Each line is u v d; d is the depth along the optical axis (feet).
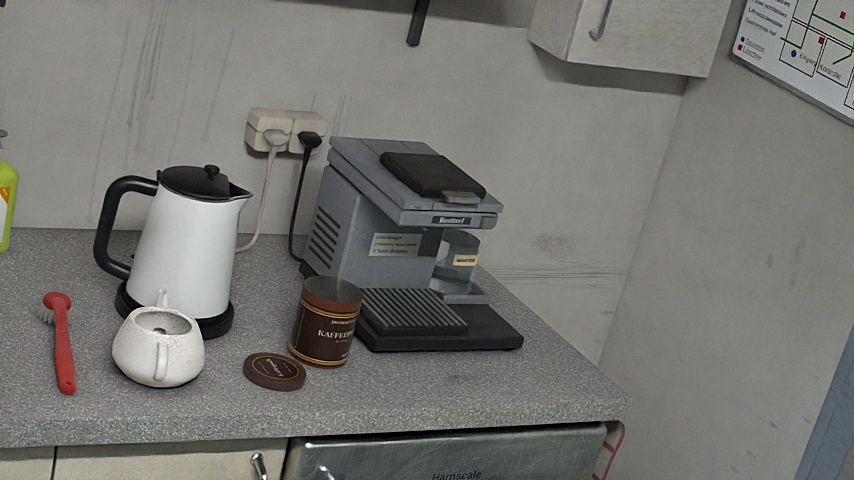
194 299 7.426
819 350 9.012
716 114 9.805
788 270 9.244
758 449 9.422
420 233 8.260
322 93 8.760
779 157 9.324
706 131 9.883
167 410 6.792
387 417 7.359
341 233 8.103
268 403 7.091
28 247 7.983
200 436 6.874
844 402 8.779
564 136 9.748
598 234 10.251
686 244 10.030
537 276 10.150
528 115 9.538
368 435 7.426
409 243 8.251
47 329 7.200
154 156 8.416
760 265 9.449
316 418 7.151
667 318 10.174
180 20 8.137
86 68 7.994
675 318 10.106
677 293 10.095
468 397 7.662
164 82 8.251
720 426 9.717
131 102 8.207
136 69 8.137
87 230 8.377
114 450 6.844
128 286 7.538
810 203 9.098
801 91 9.117
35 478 6.702
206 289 7.442
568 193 9.969
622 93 9.825
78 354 7.054
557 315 10.390
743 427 9.541
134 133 8.296
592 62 9.035
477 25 9.066
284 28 8.461
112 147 8.268
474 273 9.209
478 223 7.860
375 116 9.001
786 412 9.228
